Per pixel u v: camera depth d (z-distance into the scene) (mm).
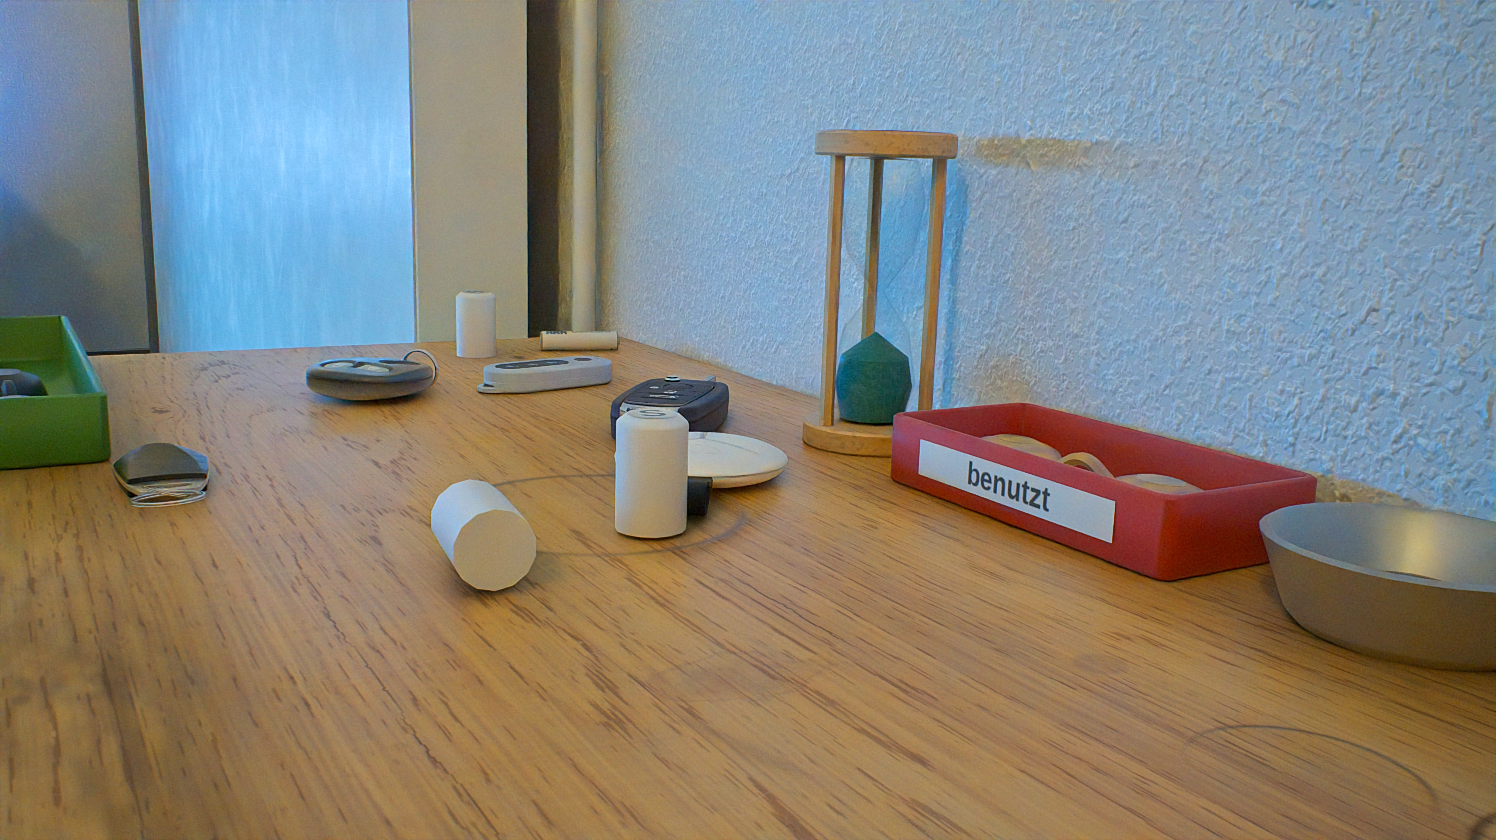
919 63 528
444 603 315
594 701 261
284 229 1125
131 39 2919
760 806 221
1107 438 440
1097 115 447
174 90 1659
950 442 420
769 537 379
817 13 589
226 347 1450
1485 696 279
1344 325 371
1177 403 425
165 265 1880
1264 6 387
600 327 825
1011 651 295
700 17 683
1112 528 361
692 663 282
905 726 254
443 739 242
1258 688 279
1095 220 451
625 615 311
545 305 904
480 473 443
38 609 303
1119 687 277
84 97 2919
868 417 497
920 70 528
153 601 311
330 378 550
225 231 1397
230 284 1395
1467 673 292
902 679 277
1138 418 440
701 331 707
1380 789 235
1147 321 434
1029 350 484
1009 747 247
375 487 421
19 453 428
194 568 335
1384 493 364
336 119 935
